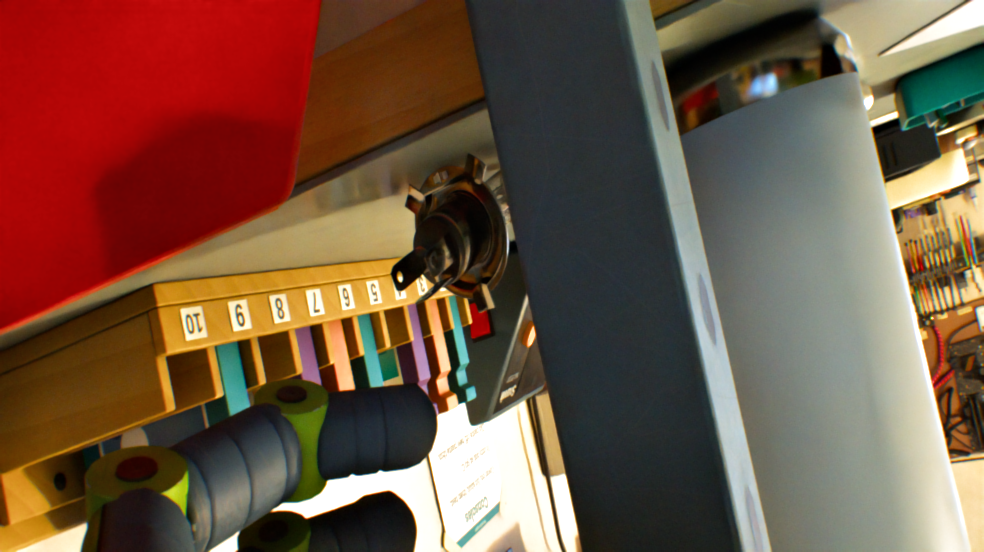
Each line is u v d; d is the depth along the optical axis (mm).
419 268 361
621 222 199
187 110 222
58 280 237
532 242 207
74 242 235
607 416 202
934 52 543
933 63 589
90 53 231
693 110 324
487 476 995
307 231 403
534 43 205
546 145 205
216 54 218
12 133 241
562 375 205
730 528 194
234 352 449
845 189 315
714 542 195
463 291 379
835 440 310
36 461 422
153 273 375
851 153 319
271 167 214
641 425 200
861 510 309
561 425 206
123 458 159
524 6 205
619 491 202
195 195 222
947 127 1017
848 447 310
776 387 316
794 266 313
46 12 236
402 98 315
